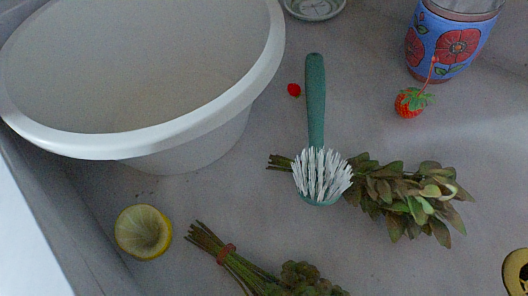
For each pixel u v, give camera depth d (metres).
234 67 0.412
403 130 0.370
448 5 0.314
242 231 0.315
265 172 0.352
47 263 0.180
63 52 0.350
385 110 0.388
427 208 0.266
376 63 0.436
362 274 0.285
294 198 0.331
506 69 0.411
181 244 0.313
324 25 0.492
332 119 0.387
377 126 0.376
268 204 0.330
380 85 0.412
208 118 0.234
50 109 0.307
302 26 0.494
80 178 0.365
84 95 0.367
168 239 0.285
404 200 0.277
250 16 0.348
